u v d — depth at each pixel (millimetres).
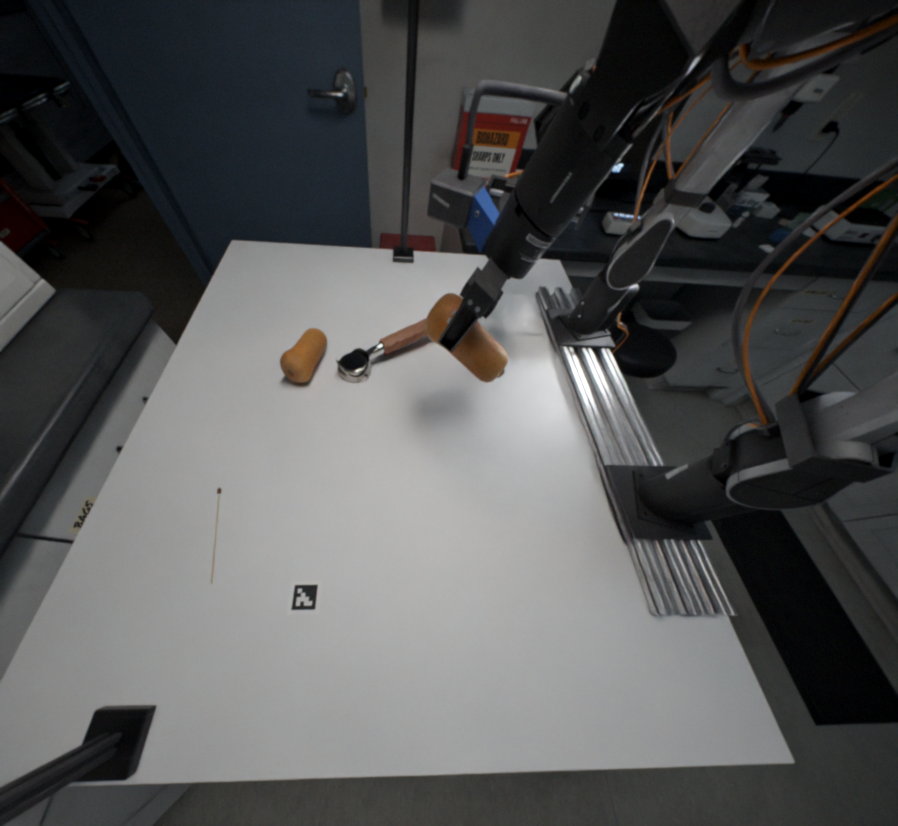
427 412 453
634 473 386
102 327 425
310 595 324
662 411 1630
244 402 444
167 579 324
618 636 321
